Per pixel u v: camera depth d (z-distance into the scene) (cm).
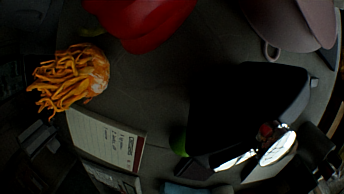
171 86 13.4
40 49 18.5
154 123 15.6
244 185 23.0
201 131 7.1
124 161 17.9
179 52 11.9
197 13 10.1
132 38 6.8
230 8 9.4
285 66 5.4
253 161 18.3
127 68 12.9
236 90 8.7
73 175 148.4
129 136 15.2
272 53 10.7
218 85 11.5
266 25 7.2
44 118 124.9
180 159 18.3
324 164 5.8
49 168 121.6
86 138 16.7
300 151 12.7
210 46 11.4
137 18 5.0
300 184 11.9
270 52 10.7
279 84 5.4
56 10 14.4
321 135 9.0
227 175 20.3
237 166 18.9
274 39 7.9
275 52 10.5
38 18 13.2
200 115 8.7
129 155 17.0
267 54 10.4
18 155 77.2
